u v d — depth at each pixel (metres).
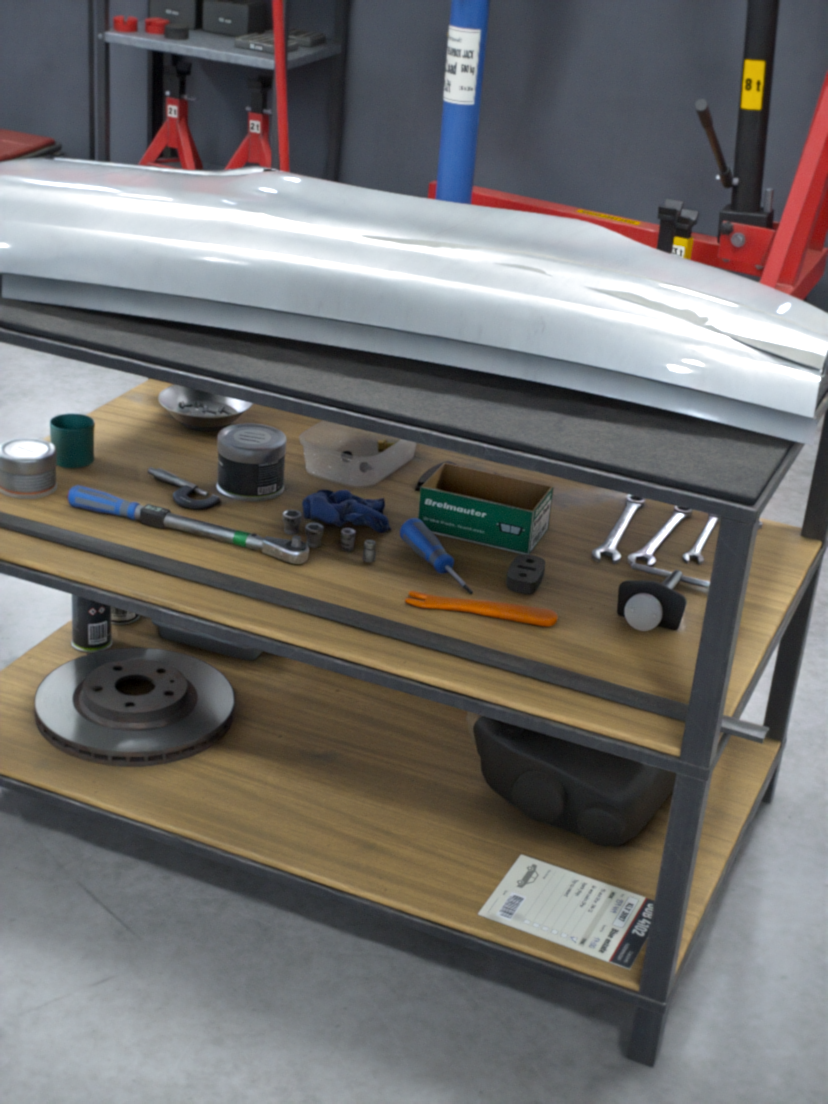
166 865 2.432
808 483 3.864
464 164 4.730
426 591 2.243
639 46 4.943
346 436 2.693
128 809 2.345
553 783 2.327
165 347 2.050
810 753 2.835
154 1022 2.145
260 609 2.164
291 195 2.184
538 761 2.335
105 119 5.252
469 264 2.002
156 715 2.495
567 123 5.120
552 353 1.941
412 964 2.282
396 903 2.209
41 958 2.236
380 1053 2.127
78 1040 2.107
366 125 5.387
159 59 5.554
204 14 5.242
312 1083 2.072
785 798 2.709
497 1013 2.209
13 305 2.143
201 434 2.655
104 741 2.446
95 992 2.186
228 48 5.053
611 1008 2.235
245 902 2.372
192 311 2.080
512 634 2.156
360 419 1.937
